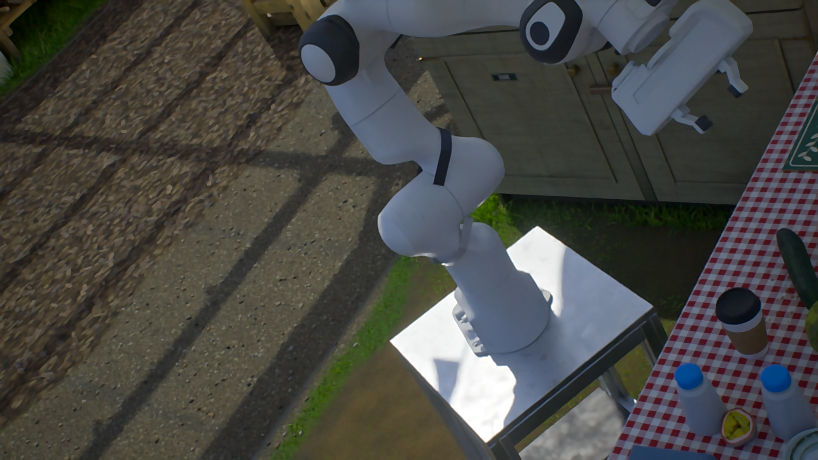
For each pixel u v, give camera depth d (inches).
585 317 82.02
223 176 178.65
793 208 76.00
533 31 60.42
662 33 106.59
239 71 205.08
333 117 177.12
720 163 115.07
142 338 154.62
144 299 161.82
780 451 62.81
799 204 76.03
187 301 156.52
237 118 191.59
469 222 76.92
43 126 226.00
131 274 168.61
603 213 131.29
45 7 276.36
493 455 78.23
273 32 210.78
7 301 179.02
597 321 81.19
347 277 144.20
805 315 68.95
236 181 175.61
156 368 147.95
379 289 139.40
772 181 78.79
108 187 193.49
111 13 258.05
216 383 139.61
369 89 73.21
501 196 139.43
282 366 136.65
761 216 76.74
